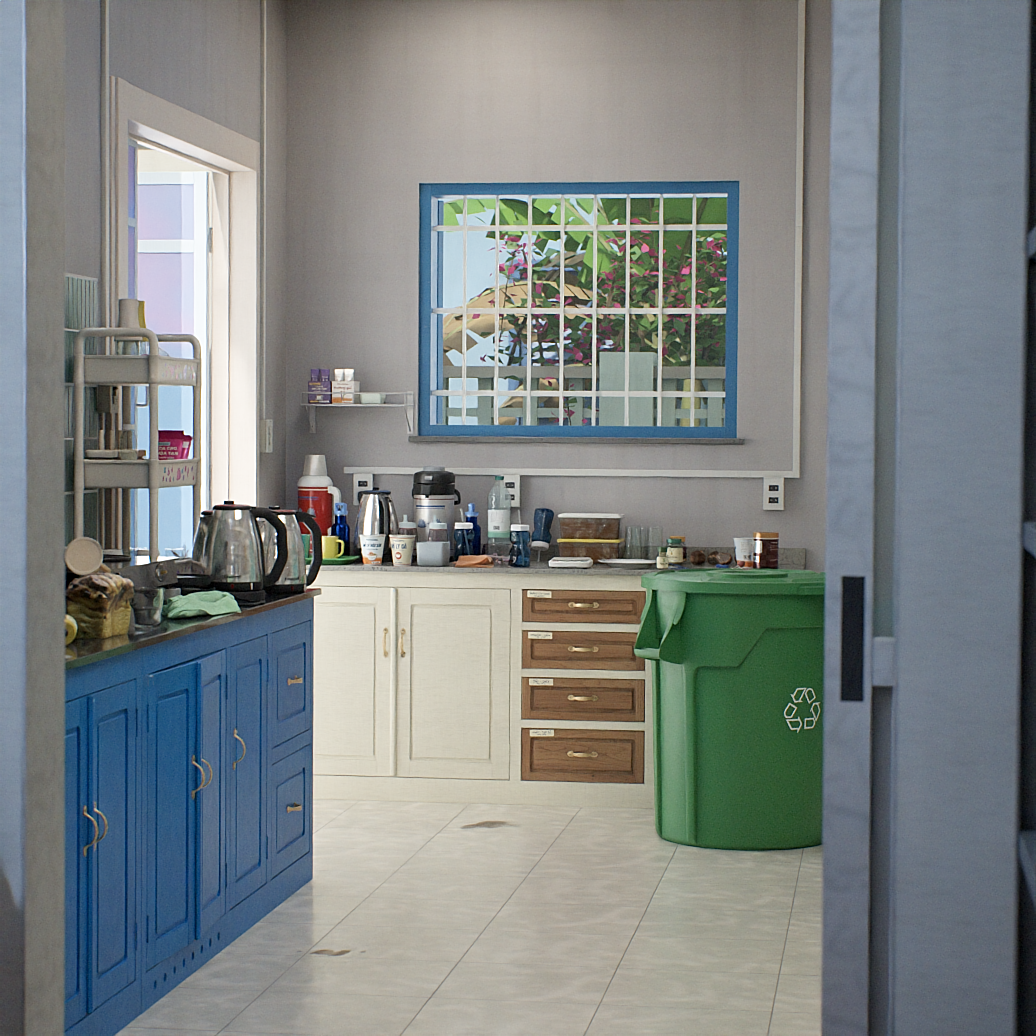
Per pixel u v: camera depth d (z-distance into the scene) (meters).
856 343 3.182
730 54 9.270
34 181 3.188
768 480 9.266
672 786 8.120
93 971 5.361
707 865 7.735
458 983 6.083
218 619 6.298
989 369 2.990
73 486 6.924
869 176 3.172
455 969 6.238
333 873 7.553
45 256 3.232
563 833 8.320
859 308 3.179
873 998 3.236
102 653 5.365
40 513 3.225
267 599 6.967
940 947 3.024
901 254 3.000
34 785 3.216
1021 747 2.939
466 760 8.968
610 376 10.780
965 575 3.003
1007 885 3.009
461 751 8.964
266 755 6.886
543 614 8.902
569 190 9.395
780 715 7.980
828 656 3.201
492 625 8.937
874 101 3.167
